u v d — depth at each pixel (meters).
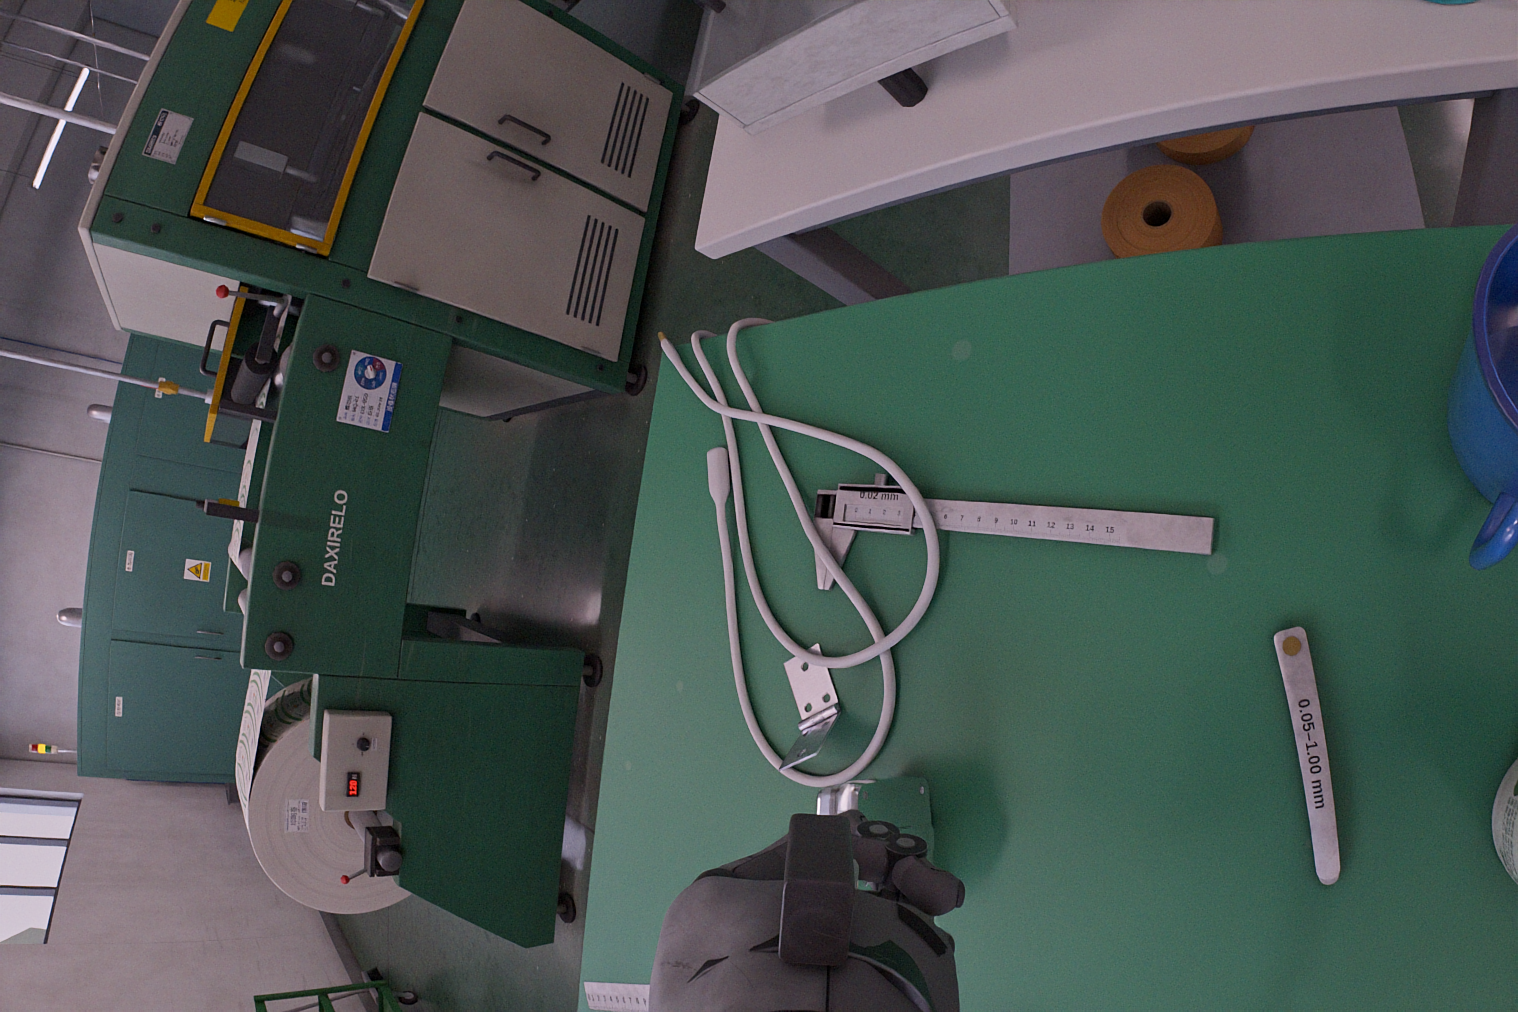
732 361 0.482
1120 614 0.288
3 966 2.167
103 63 4.333
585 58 1.741
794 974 0.128
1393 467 0.206
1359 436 0.218
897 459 0.390
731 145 0.551
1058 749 0.299
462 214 1.553
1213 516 0.262
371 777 1.450
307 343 1.343
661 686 0.511
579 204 1.787
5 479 4.332
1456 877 0.163
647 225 1.977
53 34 3.734
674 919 0.157
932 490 0.370
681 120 2.104
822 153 0.469
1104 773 0.281
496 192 1.610
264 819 1.534
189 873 3.911
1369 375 0.215
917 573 0.370
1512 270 0.135
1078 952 0.270
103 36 4.252
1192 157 0.748
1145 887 0.256
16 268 4.168
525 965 2.091
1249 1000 0.210
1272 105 0.254
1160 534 0.275
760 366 0.483
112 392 5.035
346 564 1.446
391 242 1.437
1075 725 0.295
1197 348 0.273
